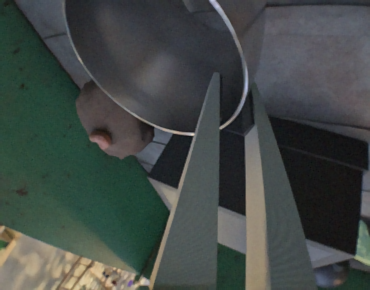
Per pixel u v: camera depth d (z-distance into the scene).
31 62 0.315
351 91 0.176
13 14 0.275
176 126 0.145
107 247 0.536
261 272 0.075
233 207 0.191
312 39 0.159
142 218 0.646
